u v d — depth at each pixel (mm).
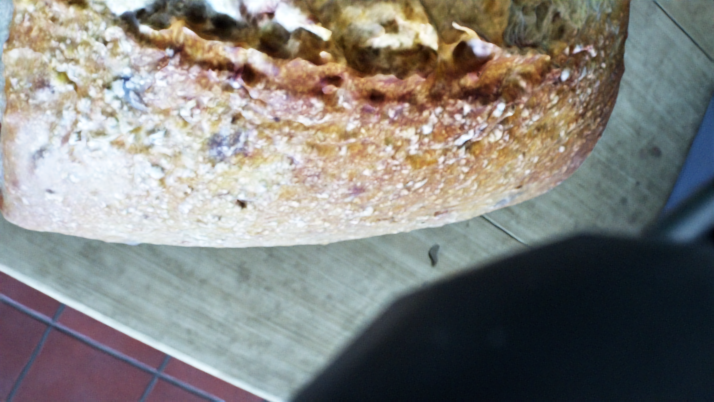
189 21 214
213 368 343
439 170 251
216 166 231
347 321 361
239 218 246
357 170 240
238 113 224
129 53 215
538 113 257
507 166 267
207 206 241
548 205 385
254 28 215
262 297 343
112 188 236
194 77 216
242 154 230
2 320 1095
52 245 305
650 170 404
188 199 238
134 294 322
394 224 273
